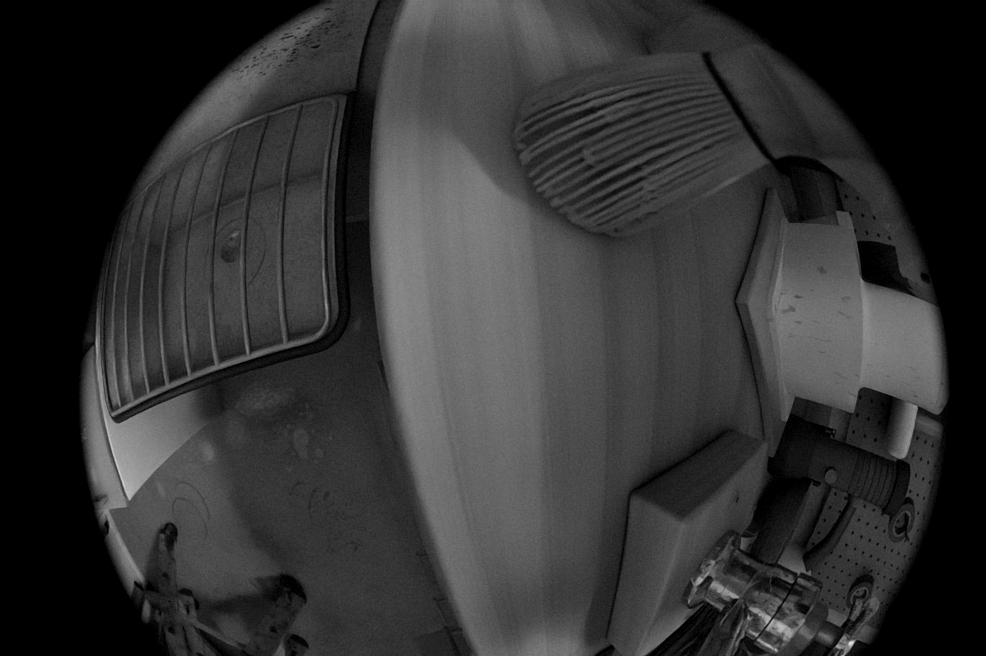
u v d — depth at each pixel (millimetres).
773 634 64
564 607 118
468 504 85
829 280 106
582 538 111
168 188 109
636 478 117
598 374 97
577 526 108
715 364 132
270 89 107
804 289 126
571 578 114
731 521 121
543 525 100
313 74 127
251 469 719
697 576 111
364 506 926
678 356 115
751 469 118
